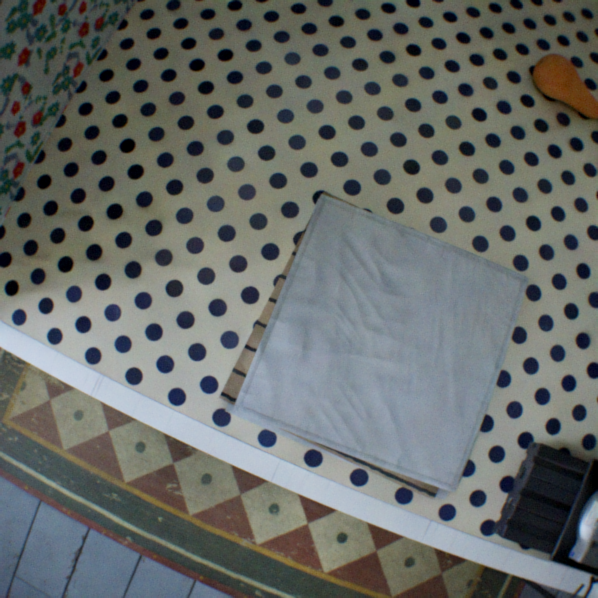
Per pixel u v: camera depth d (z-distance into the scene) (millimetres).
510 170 756
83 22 706
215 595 1370
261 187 753
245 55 786
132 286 733
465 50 787
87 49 752
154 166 759
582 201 750
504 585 1363
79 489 1412
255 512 1403
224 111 771
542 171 756
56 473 1418
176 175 757
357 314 723
